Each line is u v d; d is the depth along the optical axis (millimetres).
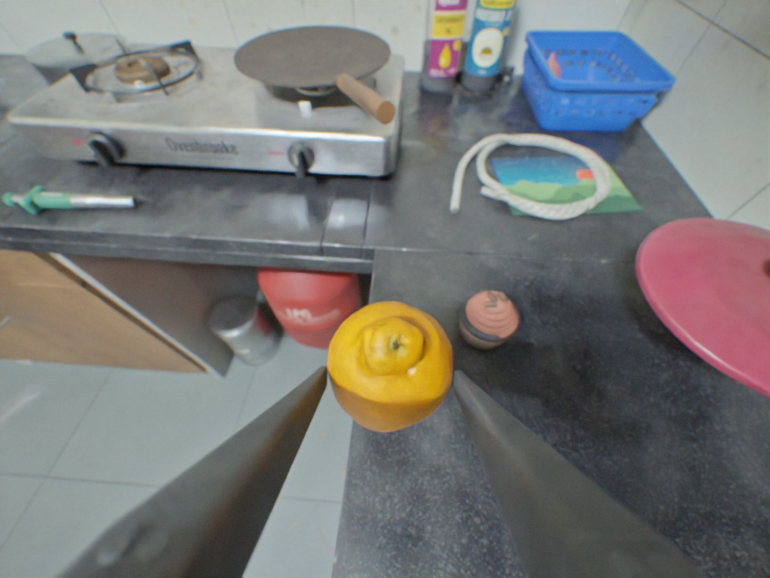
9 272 623
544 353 350
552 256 433
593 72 727
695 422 309
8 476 1001
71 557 888
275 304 943
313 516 939
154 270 816
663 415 312
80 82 501
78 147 496
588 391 326
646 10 658
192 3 722
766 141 421
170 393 1149
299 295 896
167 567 53
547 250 439
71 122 464
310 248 454
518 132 621
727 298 265
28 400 1136
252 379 1179
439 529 260
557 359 346
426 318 159
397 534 258
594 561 56
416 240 450
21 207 489
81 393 1150
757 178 428
